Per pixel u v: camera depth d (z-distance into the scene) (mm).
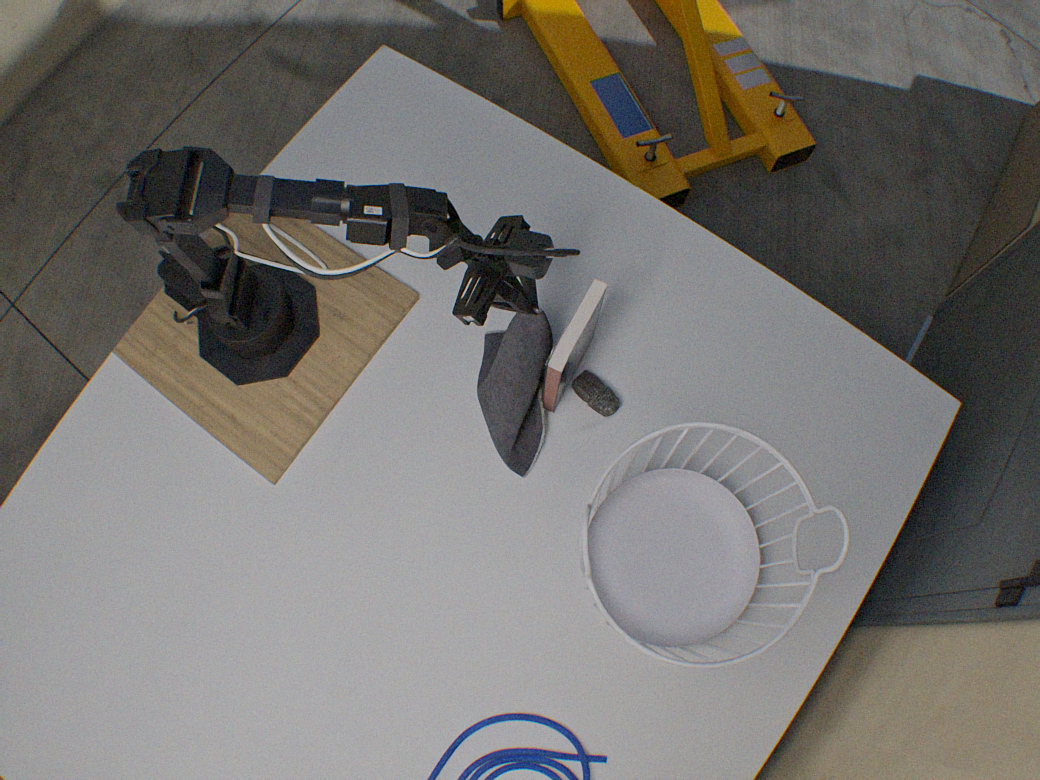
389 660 1130
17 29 2052
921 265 2107
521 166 1360
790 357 1265
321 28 2323
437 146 1371
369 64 1424
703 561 1167
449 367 1256
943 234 2138
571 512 1194
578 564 1172
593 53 2174
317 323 1248
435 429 1228
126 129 2223
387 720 1104
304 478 1205
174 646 1128
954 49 2351
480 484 1205
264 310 1176
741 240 2118
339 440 1222
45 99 2268
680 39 2316
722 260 1313
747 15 2354
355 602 1153
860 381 1255
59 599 1142
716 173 2177
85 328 2037
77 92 2272
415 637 1140
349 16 2337
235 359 1231
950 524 1139
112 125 2229
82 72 2296
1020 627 783
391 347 1265
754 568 1133
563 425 1231
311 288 1265
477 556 1174
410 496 1199
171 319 1259
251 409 1217
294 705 1108
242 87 2259
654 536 1178
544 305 1287
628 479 1152
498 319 1279
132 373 1250
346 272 886
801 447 1223
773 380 1254
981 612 875
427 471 1210
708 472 1212
